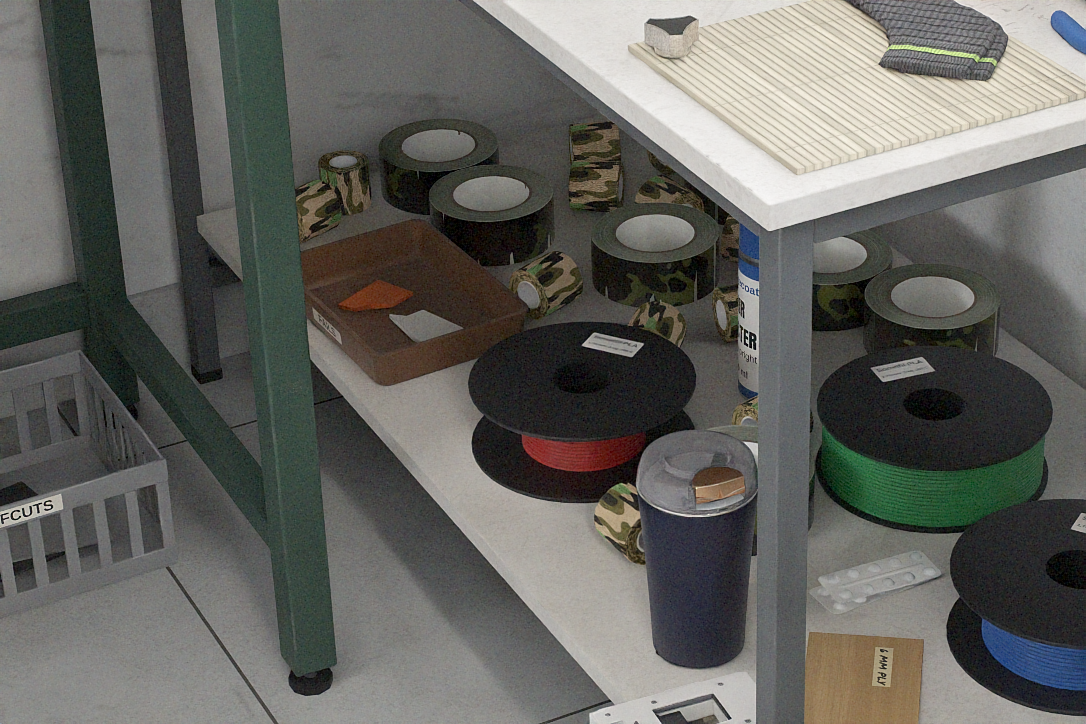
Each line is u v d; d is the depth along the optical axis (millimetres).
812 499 2297
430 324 2609
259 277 2237
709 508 2057
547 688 2459
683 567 2089
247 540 2679
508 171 2789
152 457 2617
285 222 2224
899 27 1808
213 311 2903
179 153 2800
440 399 2509
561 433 2327
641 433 2410
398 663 2499
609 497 2274
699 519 2059
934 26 1807
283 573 2393
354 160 2830
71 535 2576
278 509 2355
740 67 1785
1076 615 2078
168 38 2736
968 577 2126
